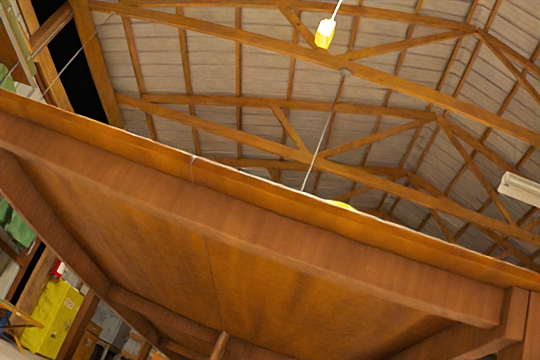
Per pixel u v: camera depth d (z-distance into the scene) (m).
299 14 4.454
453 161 6.117
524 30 3.950
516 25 3.985
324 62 3.795
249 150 6.789
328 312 1.010
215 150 6.855
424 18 4.256
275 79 5.450
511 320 0.568
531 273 0.578
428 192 6.646
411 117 5.561
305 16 4.572
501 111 4.796
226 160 6.818
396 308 0.841
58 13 3.896
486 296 0.612
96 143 0.733
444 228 6.288
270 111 5.984
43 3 3.733
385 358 1.219
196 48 5.047
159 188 0.702
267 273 0.931
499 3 3.869
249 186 0.651
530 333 0.551
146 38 4.913
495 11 3.971
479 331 0.657
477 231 6.714
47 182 1.040
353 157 6.808
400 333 0.968
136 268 1.382
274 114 6.034
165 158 0.679
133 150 0.699
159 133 6.517
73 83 4.825
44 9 3.787
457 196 6.542
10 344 4.117
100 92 5.102
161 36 4.910
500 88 4.704
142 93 5.632
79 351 5.998
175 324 1.759
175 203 0.689
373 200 7.938
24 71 3.168
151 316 1.771
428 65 5.025
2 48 3.001
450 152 6.045
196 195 0.697
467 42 4.617
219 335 1.719
